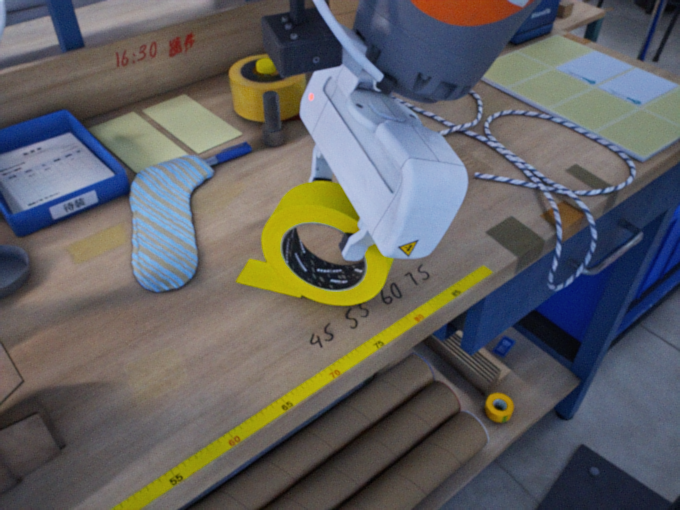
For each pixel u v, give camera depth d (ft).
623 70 3.005
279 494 3.469
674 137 2.562
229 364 1.721
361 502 3.335
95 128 2.624
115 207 2.236
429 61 1.272
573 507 4.052
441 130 2.632
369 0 1.293
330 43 1.250
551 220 2.188
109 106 2.721
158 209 2.195
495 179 2.357
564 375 4.243
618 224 2.717
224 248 2.075
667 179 2.824
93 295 1.913
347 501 3.497
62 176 2.332
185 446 1.535
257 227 2.156
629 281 3.551
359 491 3.520
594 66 3.036
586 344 4.043
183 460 1.507
